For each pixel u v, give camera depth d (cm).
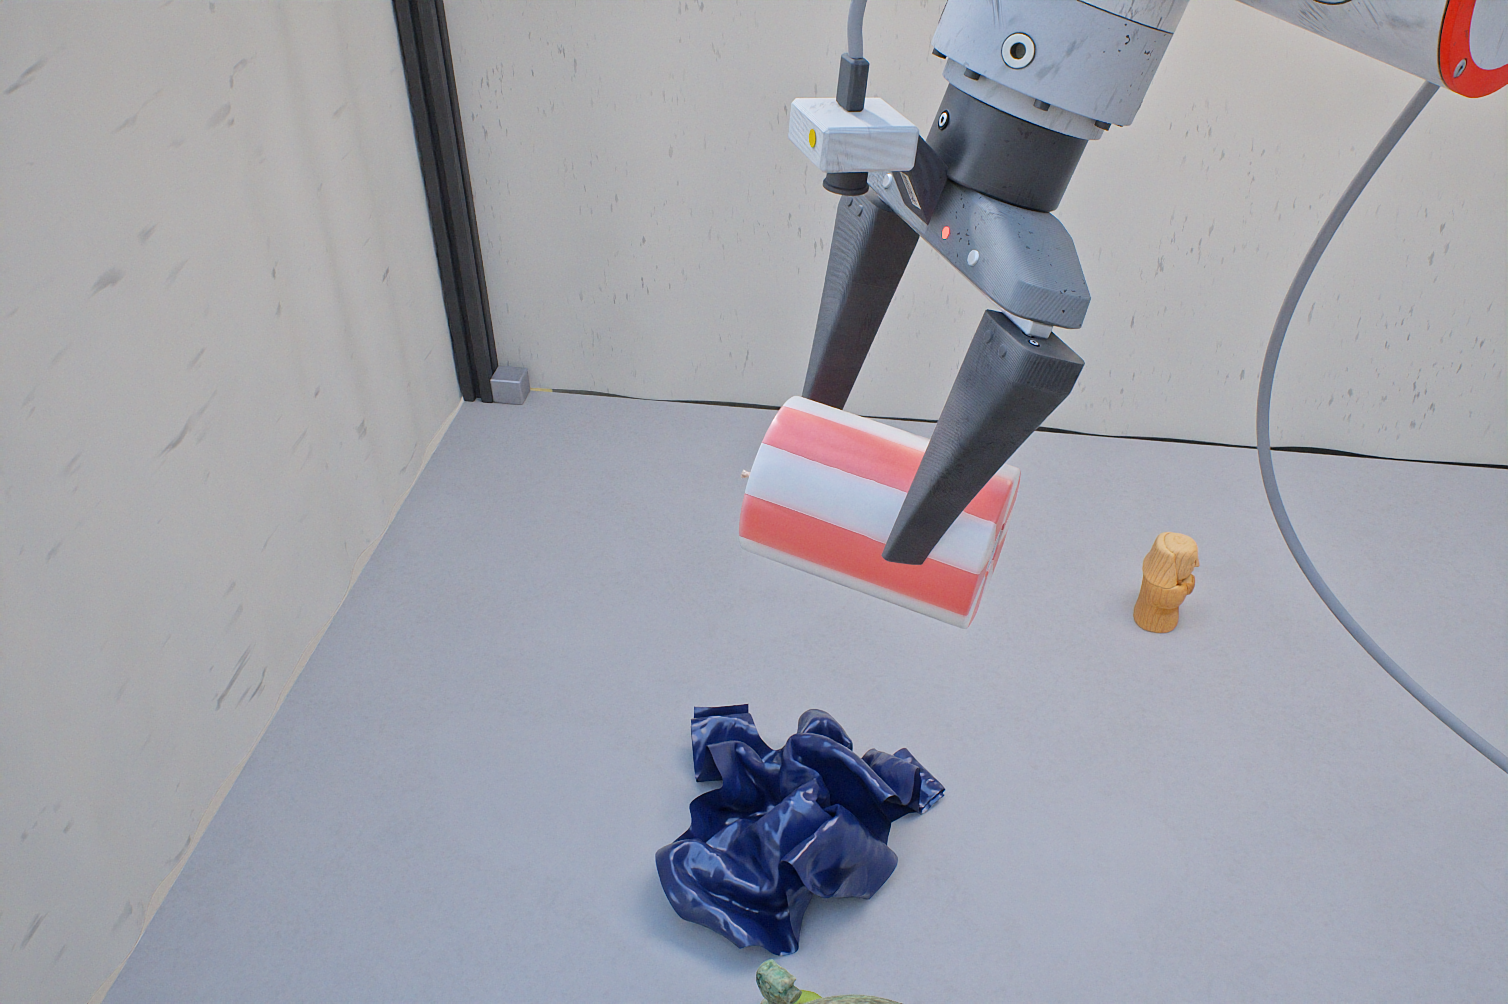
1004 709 142.2
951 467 52.7
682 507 169.0
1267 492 62.2
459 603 156.3
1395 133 50.9
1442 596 154.1
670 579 158.7
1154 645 149.0
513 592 157.5
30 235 102.1
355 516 160.7
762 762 132.6
